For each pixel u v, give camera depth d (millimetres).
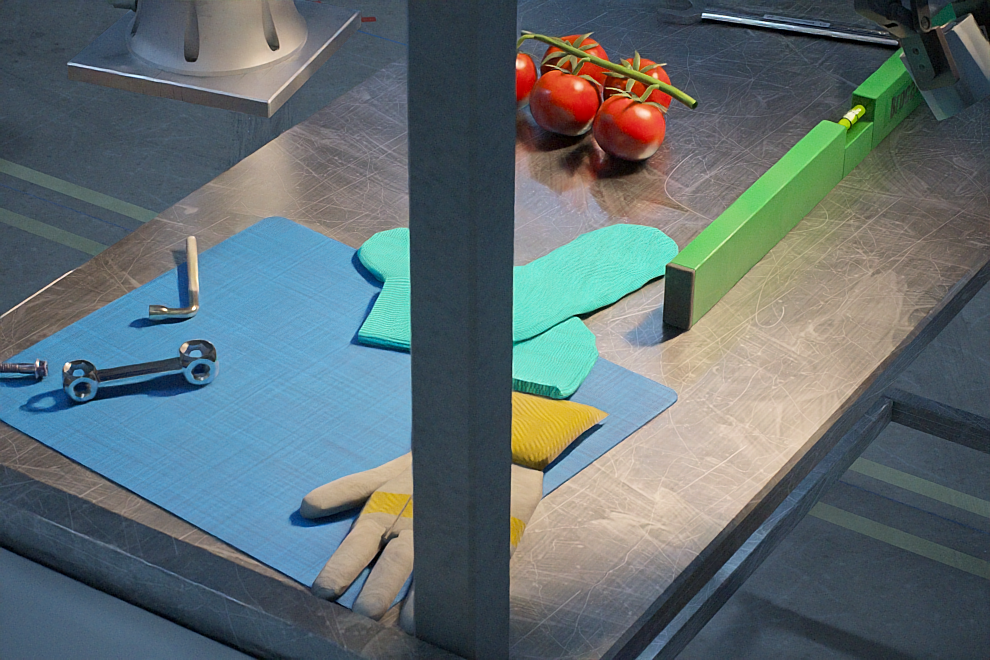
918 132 2169
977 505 3069
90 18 4183
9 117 3890
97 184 3717
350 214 2043
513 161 1251
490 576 1368
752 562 2556
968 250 2003
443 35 1192
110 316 1907
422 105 1219
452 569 1356
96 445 1766
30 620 1449
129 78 2212
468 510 1329
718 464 1756
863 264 1984
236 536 1680
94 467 1745
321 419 1795
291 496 1718
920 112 2200
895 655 2833
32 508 1488
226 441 1771
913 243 2012
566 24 2342
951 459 3149
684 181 2094
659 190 2081
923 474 3122
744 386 1838
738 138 2158
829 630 2869
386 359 1860
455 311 1269
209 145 3820
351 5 4232
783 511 2607
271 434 1779
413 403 1315
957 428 2753
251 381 1835
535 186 2085
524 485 1707
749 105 2209
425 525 1352
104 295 1936
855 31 2315
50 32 4138
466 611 1365
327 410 1804
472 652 1380
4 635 1438
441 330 1280
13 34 4131
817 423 1799
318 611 1409
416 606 1385
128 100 3940
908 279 1966
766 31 2333
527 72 2162
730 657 2828
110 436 1776
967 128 2176
